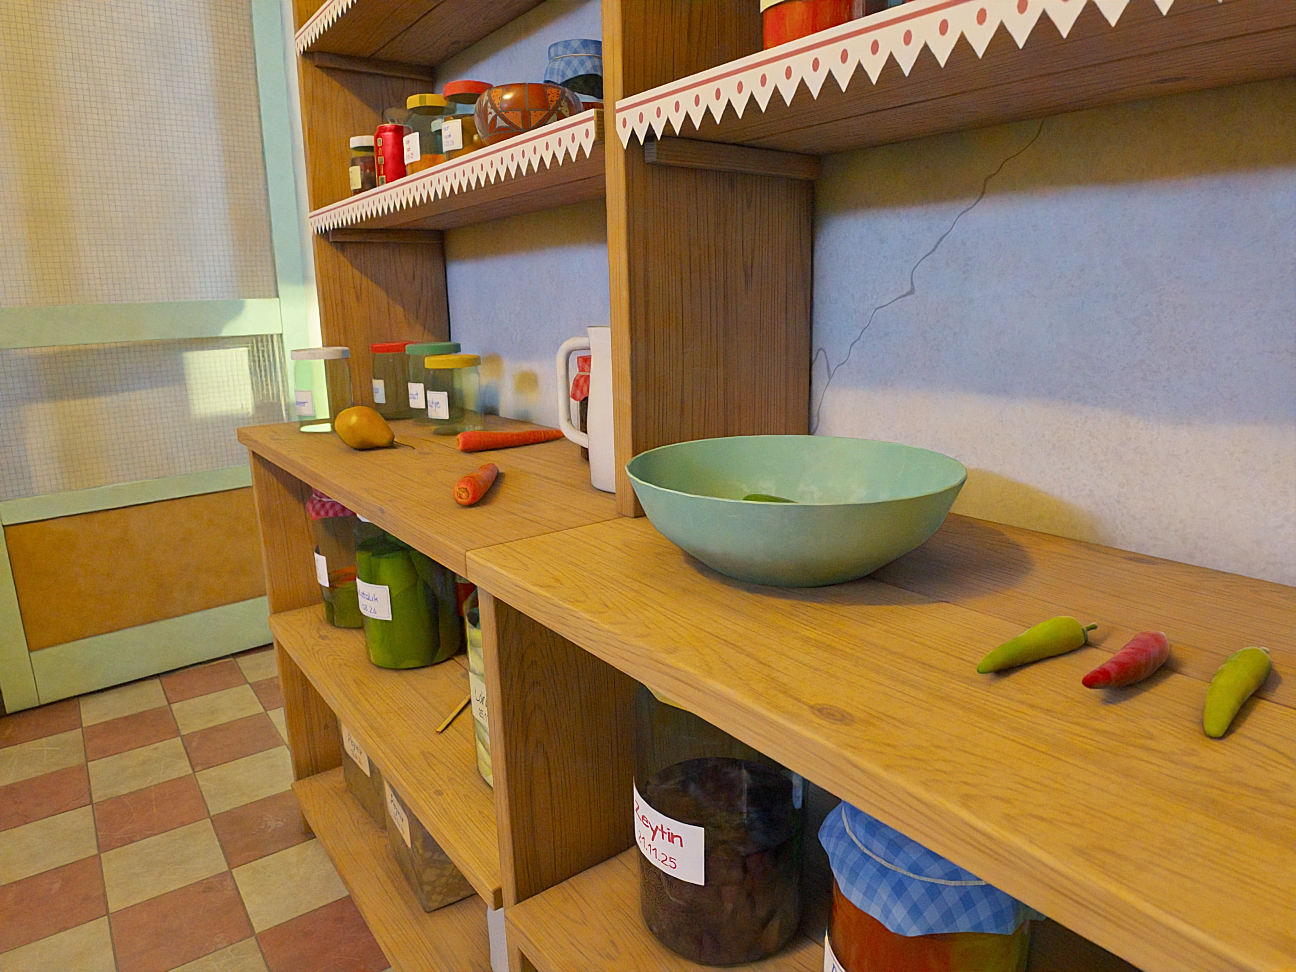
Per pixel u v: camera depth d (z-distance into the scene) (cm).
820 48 49.5
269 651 239.7
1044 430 67.0
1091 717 37.9
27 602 200.4
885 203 75.9
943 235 71.7
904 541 52.3
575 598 55.2
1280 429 53.5
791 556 51.2
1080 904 27.7
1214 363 56.1
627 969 65.7
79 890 138.8
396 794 121.1
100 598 211.4
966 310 71.0
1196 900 25.9
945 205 71.0
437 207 115.2
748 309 79.2
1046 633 44.0
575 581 58.6
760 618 51.0
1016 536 66.8
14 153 199.8
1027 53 45.4
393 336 150.5
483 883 76.6
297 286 232.5
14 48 195.9
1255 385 54.3
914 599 53.5
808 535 50.0
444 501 83.1
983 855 30.7
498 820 73.4
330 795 147.6
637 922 70.9
